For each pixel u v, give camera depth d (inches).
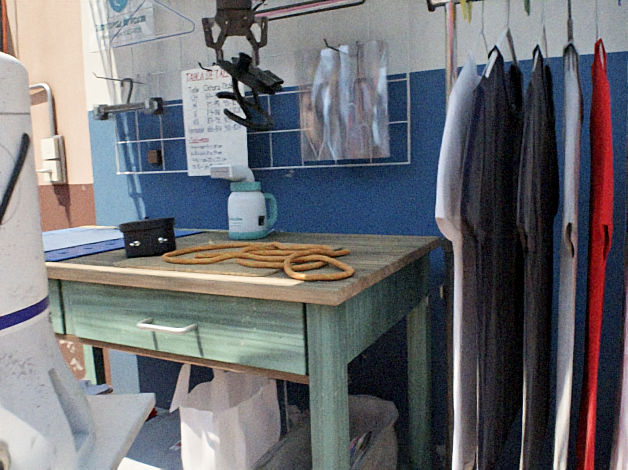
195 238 53.21
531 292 27.99
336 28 54.44
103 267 38.53
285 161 59.22
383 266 35.11
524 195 24.53
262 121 59.90
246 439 40.97
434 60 50.37
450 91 35.11
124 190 71.07
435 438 55.33
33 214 14.21
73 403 14.97
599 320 26.12
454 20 34.54
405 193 53.36
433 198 52.13
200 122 59.86
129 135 69.37
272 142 59.67
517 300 39.06
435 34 50.01
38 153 78.28
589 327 27.51
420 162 52.26
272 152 59.84
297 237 51.11
